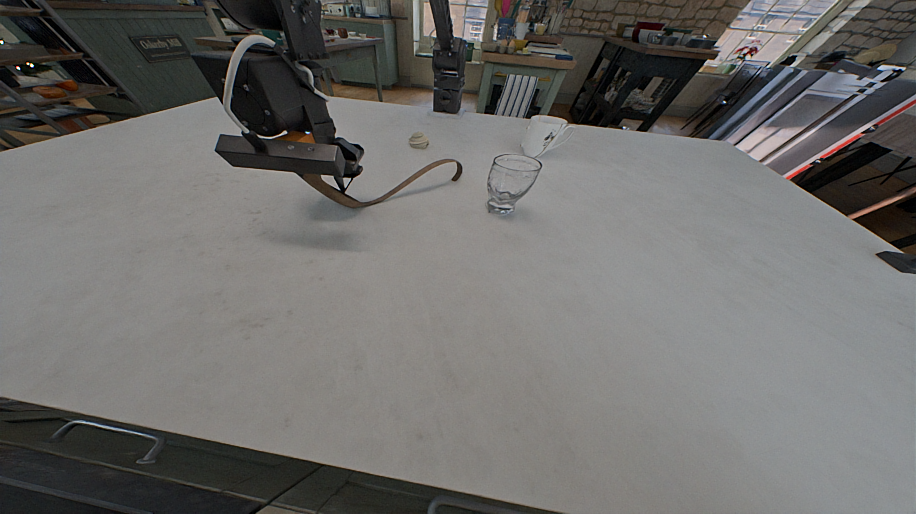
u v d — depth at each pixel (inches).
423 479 7.07
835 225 18.45
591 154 25.35
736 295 12.85
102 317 9.86
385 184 18.53
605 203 18.60
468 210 16.80
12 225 13.11
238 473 14.77
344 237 14.09
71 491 9.81
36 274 11.07
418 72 166.49
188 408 7.91
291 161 9.72
